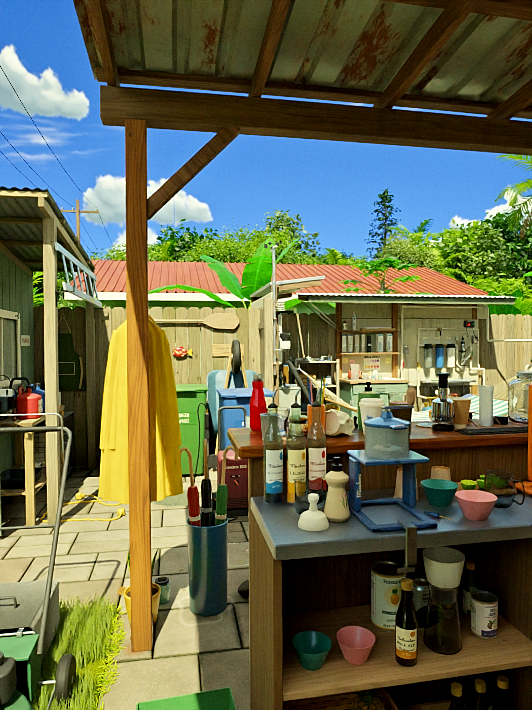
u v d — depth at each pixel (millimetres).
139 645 2207
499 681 1495
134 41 2079
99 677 2037
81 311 5510
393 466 1703
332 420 1731
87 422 5439
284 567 1643
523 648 1438
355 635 1448
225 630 2377
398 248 36552
